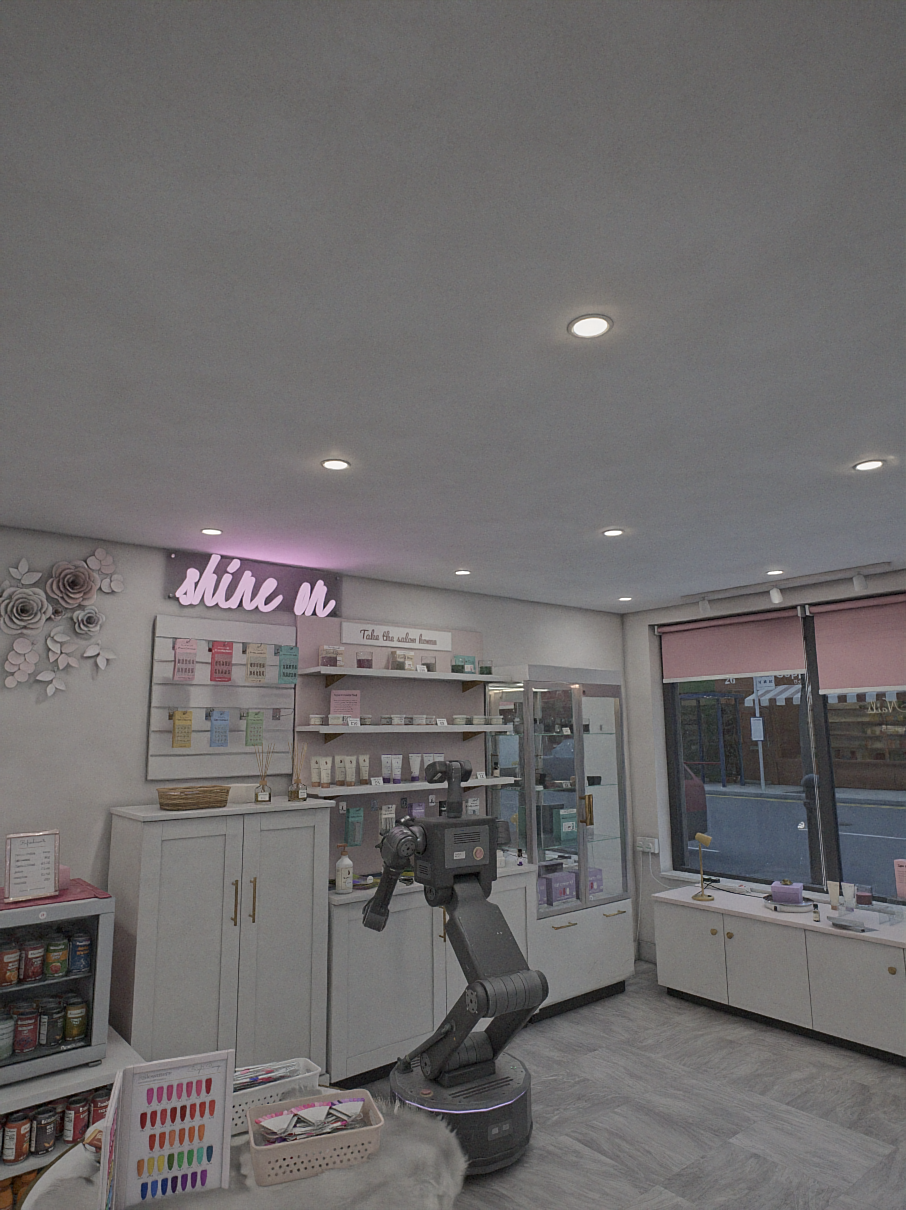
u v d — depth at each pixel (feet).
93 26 2.891
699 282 4.588
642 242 4.206
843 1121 9.467
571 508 9.205
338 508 9.099
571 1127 9.396
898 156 3.594
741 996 12.771
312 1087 6.344
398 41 2.968
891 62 3.086
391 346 5.306
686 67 3.099
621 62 3.072
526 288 4.630
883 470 7.971
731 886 14.481
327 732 11.257
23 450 7.152
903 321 5.053
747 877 15.039
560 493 8.621
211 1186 5.273
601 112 3.319
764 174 3.701
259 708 11.480
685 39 2.973
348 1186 5.300
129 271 4.417
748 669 15.334
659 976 14.023
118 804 10.124
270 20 2.875
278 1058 9.701
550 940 12.992
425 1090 8.581
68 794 9.761
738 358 5.532
